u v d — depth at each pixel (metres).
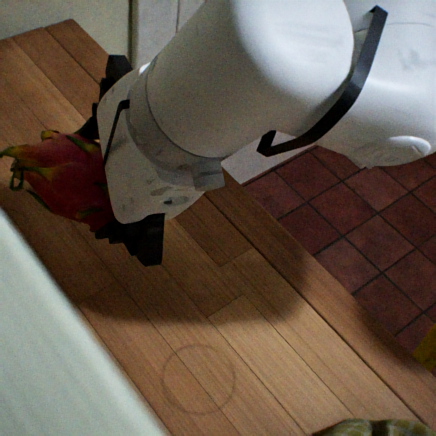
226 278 0.622
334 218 1.888
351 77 0.298
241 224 0.667
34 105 0.742
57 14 0.866
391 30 0.321
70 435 0.056
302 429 0.535
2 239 0.069
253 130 0.332
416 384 0.575
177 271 0.620
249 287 0.619
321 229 1.857
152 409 0.530
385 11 0.319
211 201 0.684
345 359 0.582
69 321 0.064
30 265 0.067
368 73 0.302
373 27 0.312
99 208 0.525
